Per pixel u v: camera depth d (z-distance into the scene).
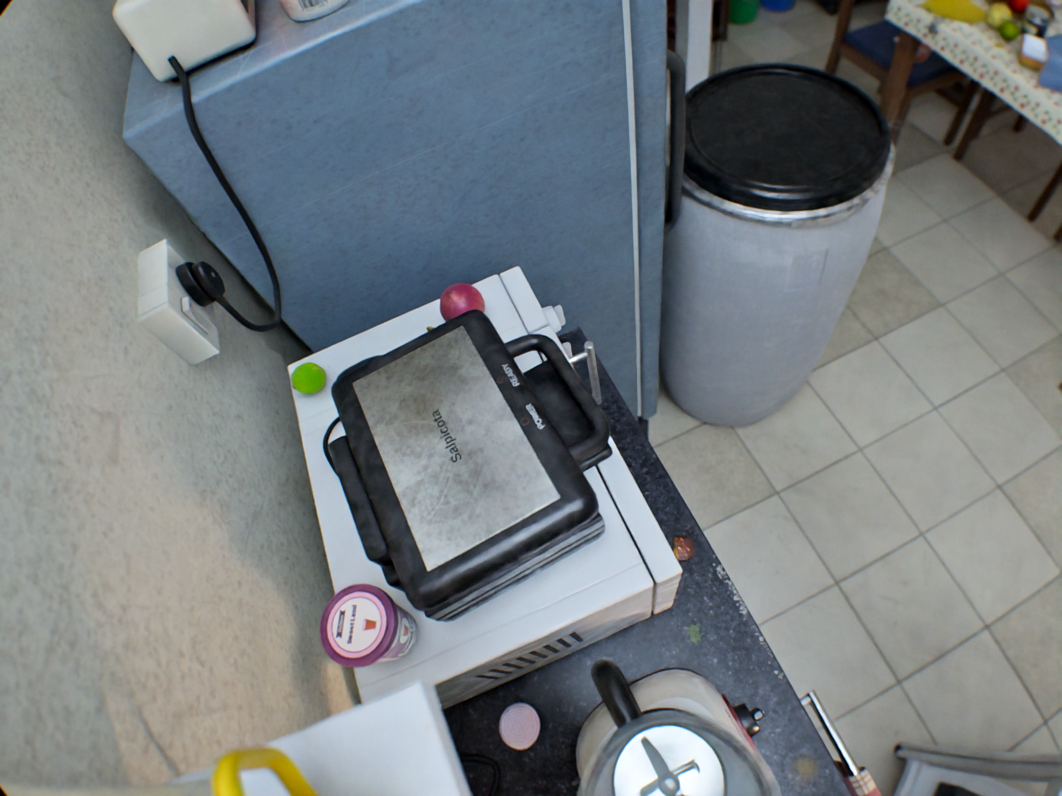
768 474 1.702
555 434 0.525
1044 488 1.525
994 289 1.856
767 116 1.077
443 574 0.475
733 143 1.055
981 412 1.668
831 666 1.430
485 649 0.547
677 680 0.618
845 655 1.436
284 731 0.467
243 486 0.603
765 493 1.677
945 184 2.107
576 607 0.551
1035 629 1.361
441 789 0.257
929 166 2.163
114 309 0.499
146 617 0.376
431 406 0.554
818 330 1.292
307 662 0.561
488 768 0.720
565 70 0.681
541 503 0.488
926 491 1.593
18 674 0.255
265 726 0.445
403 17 0.558
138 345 0.516
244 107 0.564
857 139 1.012
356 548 0.618
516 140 0.736
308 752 0.273
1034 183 2.042
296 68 0.555
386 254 0.801
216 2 0.505
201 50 0.537
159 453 0.480
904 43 1.630
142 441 0.462
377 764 0.266
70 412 0.388
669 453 1.787
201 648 0.417
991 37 1.391
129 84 0.589
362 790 0.261
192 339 0.576
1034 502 1.514
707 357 1.412
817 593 1.523
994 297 1.842
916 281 1.925
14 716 0.239
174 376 0.559
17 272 0.383
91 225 0.510
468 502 0.500
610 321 1.166
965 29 1.420
